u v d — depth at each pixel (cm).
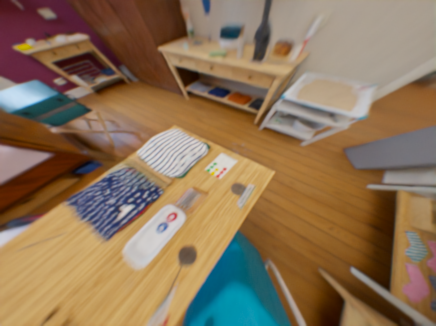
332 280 65.4
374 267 74.1
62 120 87.5
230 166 40.0
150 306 23.7
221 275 47.8
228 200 34.2
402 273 59.8
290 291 69.9
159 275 26.1
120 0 87.7
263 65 81.0
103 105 178.6
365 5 62.5
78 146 103.4
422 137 71.6
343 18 69.5
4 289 25.8
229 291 39.9
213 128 144.6
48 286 25.8
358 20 67.6
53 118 83.3
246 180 37.3
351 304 54.2
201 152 38.0
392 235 82.4
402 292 56.4
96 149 133.0
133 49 134.8
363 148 102.3
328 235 83.6
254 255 67.3
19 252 29.2
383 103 159.1
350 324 51.9
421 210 71.1
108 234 27.5
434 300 54.5
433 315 52.5
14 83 140.1
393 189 85.5
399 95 167.3
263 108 113.0
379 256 76.8
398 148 81.5
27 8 121.9
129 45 131.8
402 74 77.7
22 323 23.1
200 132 141.7
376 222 86.8
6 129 72.1
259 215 91.9
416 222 69.4
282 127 122.3
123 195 30.7
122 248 29.0
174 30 113.8
